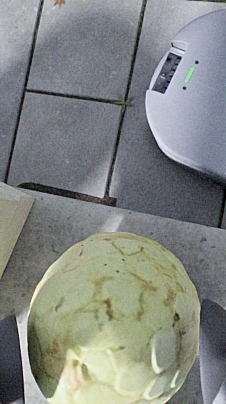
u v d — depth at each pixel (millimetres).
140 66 947
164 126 761
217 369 120
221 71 745
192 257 225
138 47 953
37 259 246
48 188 975
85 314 129
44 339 133
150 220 233
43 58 1006
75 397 127
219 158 734
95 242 168
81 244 172
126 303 134
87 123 966
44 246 246
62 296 136
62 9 1004
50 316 133
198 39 759
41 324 136
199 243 225
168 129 759
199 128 746
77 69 983
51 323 132
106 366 125
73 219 243
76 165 964
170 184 911
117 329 128
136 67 949
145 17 953
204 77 751
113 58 964
